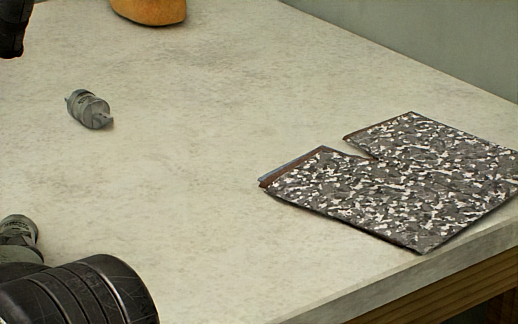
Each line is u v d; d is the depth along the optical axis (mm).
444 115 1041
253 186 912
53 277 537
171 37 1206
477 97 1080
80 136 988
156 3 1204
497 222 868
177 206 881
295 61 1152
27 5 570
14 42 594
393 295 818
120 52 1165
